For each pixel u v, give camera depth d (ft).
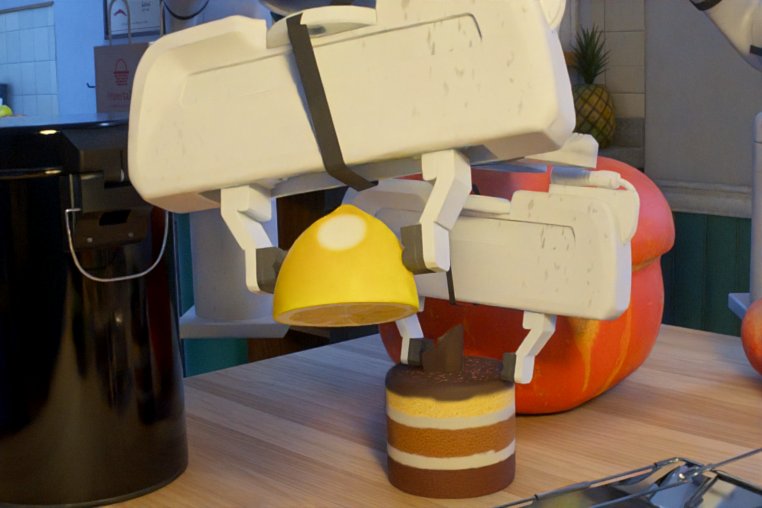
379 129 1.588
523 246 2.399
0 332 2.345
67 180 2.272
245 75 1.702
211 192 1.757
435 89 1.567
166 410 2.552
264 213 1.720
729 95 8.629
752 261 3.991
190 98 1.734
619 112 9.378
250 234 1.672
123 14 14.883
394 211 2.557
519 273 2.399
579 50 9.613
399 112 1.582
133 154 1.736
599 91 9.057
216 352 9.146
